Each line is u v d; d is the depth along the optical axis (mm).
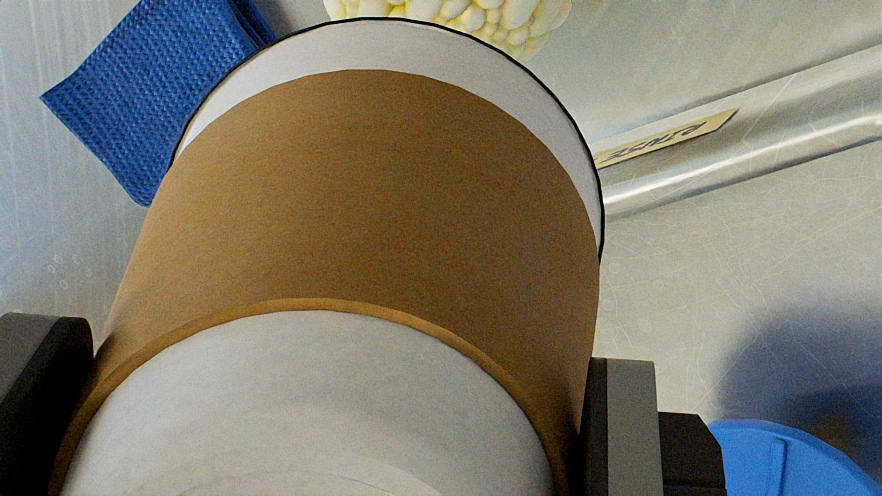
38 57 563
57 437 122
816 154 356
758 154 361
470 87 175
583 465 127
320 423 105
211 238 131
